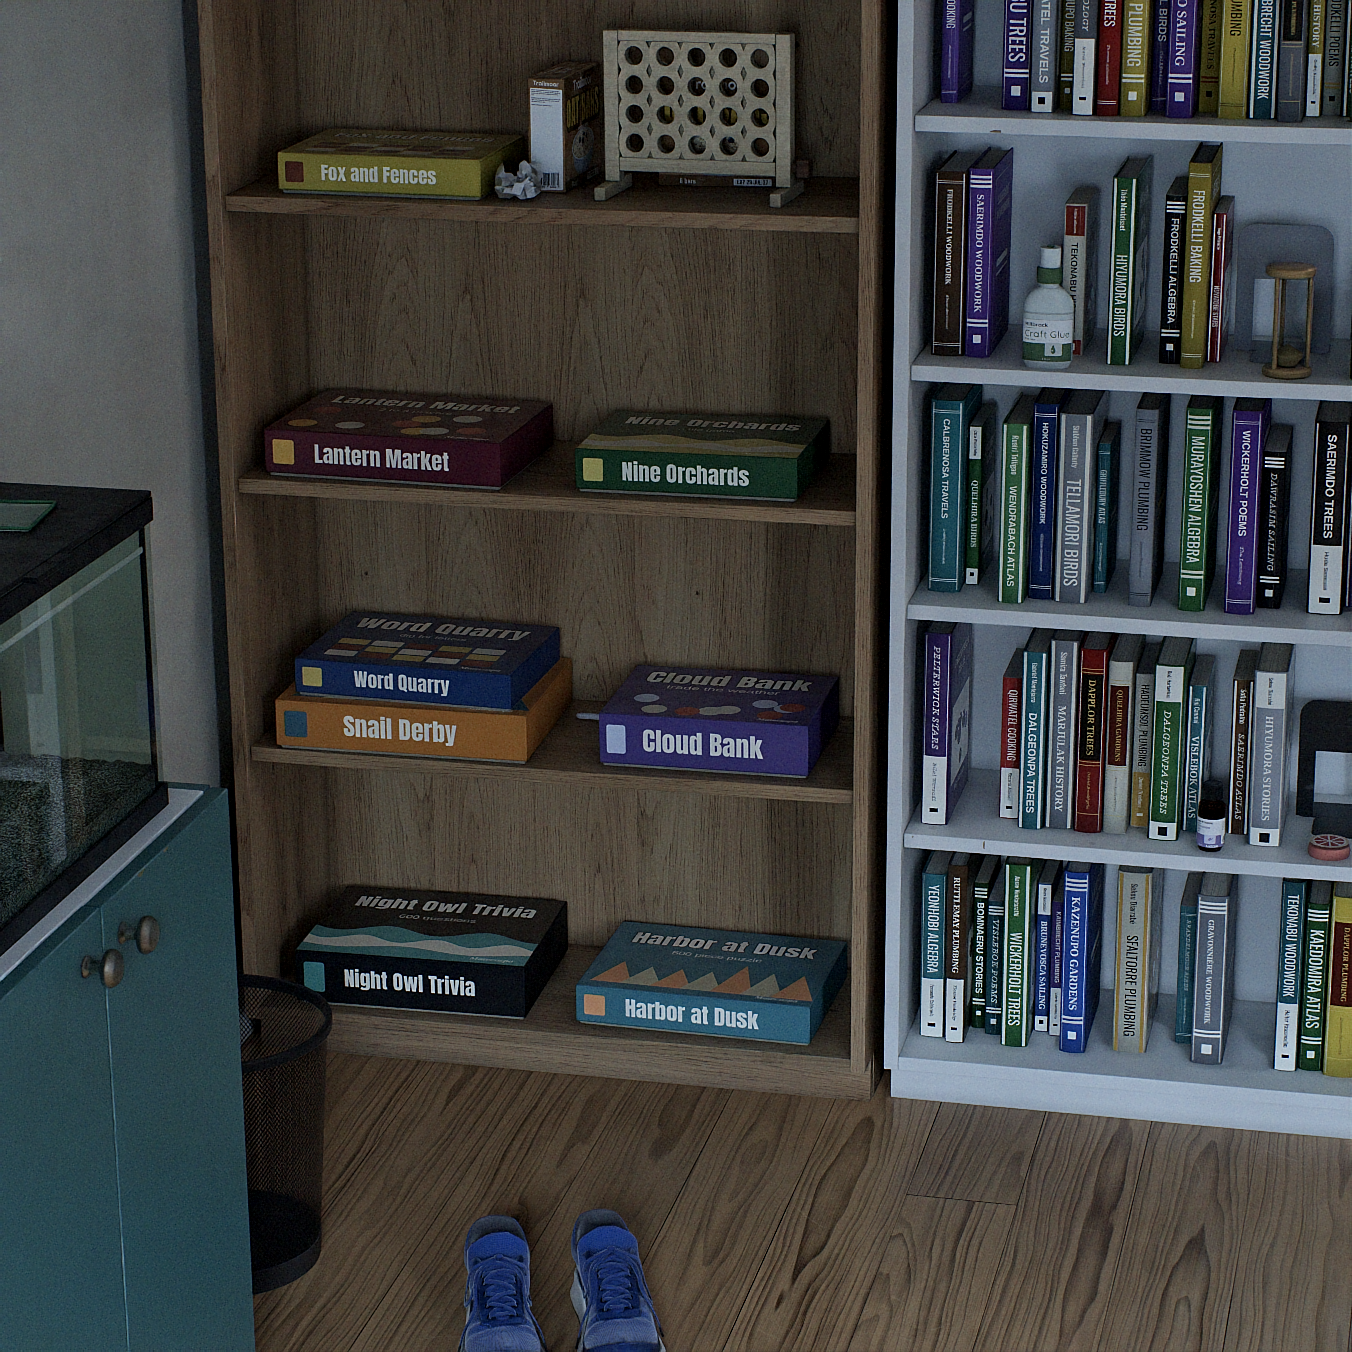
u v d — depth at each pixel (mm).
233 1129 3362
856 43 4103
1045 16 3832
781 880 4449
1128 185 3872
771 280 4214
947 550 4057
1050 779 4111
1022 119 3826
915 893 4242
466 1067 4356
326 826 4572
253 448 4202
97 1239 3031
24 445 3674
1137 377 3882
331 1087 4301
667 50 4158
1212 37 3847
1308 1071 4140
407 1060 4378
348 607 4475
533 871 4527
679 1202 3988
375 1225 3937
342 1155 4114
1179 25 3797
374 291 4337
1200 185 3855
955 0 3903
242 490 4156
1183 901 4184
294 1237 3901
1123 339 3926
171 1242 3213
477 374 4338
